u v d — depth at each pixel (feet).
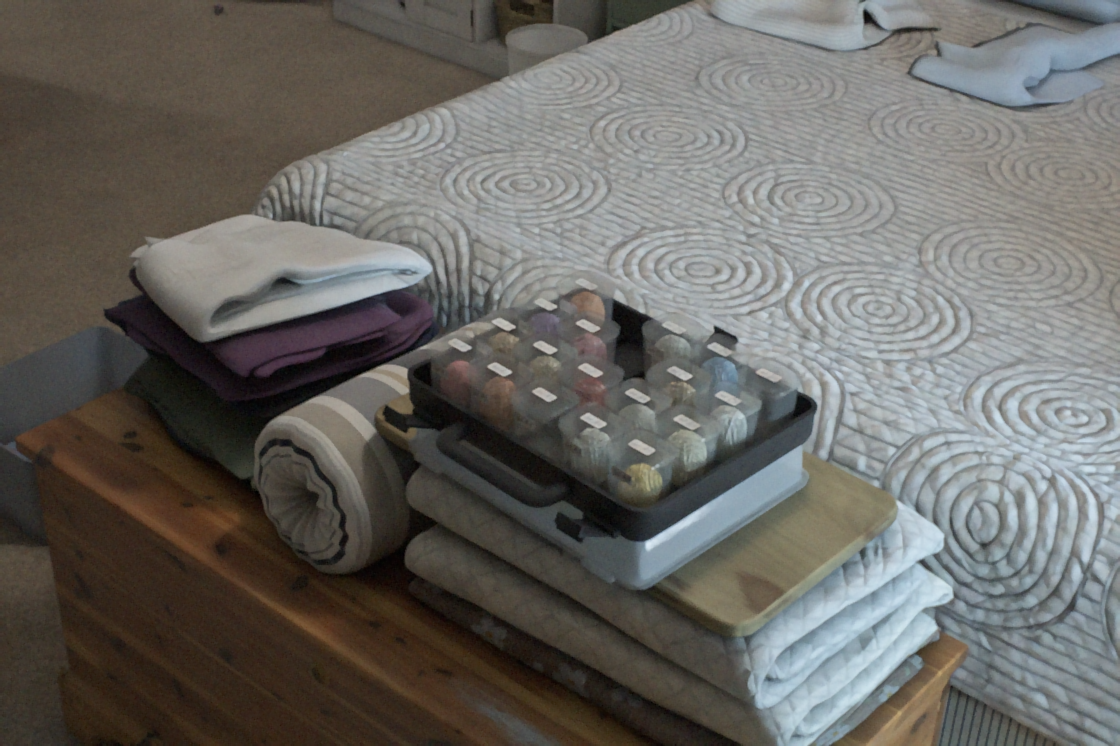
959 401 7.118
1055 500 6.501
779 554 5.668
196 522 6.931
